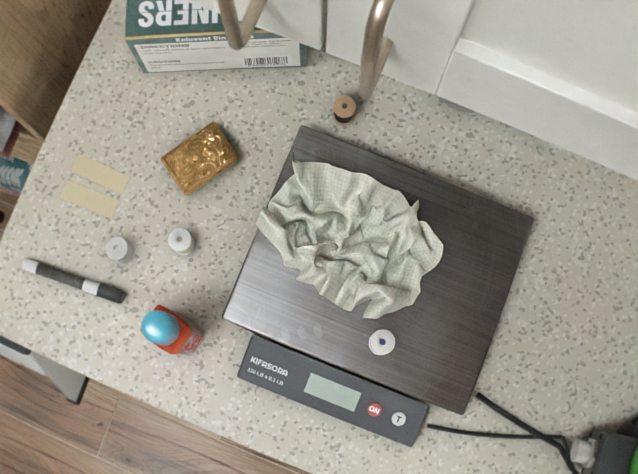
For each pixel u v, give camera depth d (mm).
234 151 977
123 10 1030
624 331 970
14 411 1832
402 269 924
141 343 961
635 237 989
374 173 957
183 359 959
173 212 987
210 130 979
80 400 1828
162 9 914
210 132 979
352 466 941
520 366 962
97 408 1837
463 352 924
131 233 983
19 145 1504
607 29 342
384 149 1003
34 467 1811
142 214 986
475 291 936
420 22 395
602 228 990
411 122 1009
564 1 336
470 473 941
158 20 911
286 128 1006
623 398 956
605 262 983
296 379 932
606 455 878
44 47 1016
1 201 1914
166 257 978
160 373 956
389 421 927
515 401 955
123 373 955
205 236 983
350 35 444
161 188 992
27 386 1842
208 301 970
